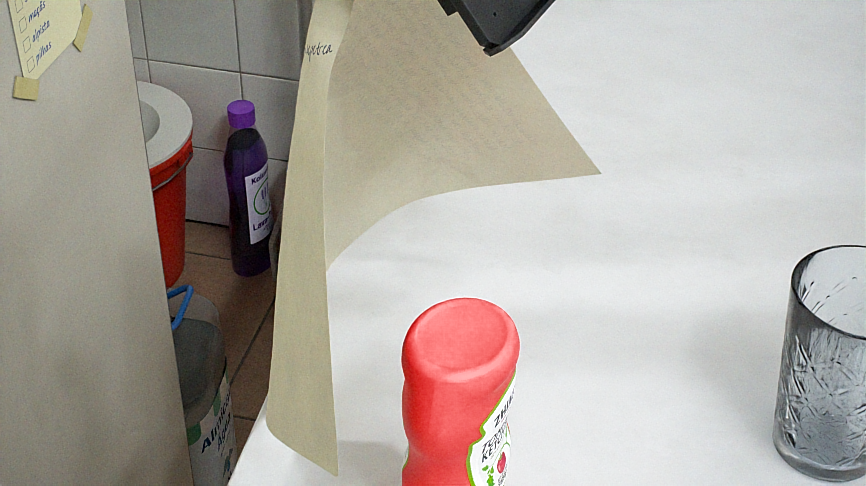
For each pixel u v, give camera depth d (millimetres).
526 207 967
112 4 1013
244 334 1986
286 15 1922
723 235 945
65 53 951
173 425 1290
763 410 807
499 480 668
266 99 2020
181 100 2000
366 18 630
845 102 1090
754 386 823
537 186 988
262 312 2026
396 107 689
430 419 613
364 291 889
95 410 1102
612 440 785
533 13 520
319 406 610
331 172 717
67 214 995
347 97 675
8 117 886
